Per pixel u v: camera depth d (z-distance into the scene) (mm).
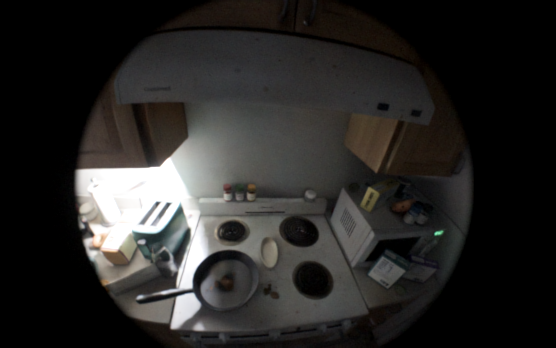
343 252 873
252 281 691
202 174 919
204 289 641
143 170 864
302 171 977
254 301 641
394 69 389
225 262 751
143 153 483
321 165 968
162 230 663
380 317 885
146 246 662
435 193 804
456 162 636
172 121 613
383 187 733
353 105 371
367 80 364
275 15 336
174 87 313
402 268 622
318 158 940
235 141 837
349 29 362
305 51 355
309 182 1026
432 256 791
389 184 760
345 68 362
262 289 685
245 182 978
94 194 738
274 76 330
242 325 565
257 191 1023
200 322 554
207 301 605
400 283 729
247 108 757
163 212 770
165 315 551
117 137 451
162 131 542
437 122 524
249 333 606
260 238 904
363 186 1085
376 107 377
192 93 324
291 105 359
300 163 946
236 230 922
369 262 767
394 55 400
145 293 603
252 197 963
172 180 919
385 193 731
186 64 310
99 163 478
